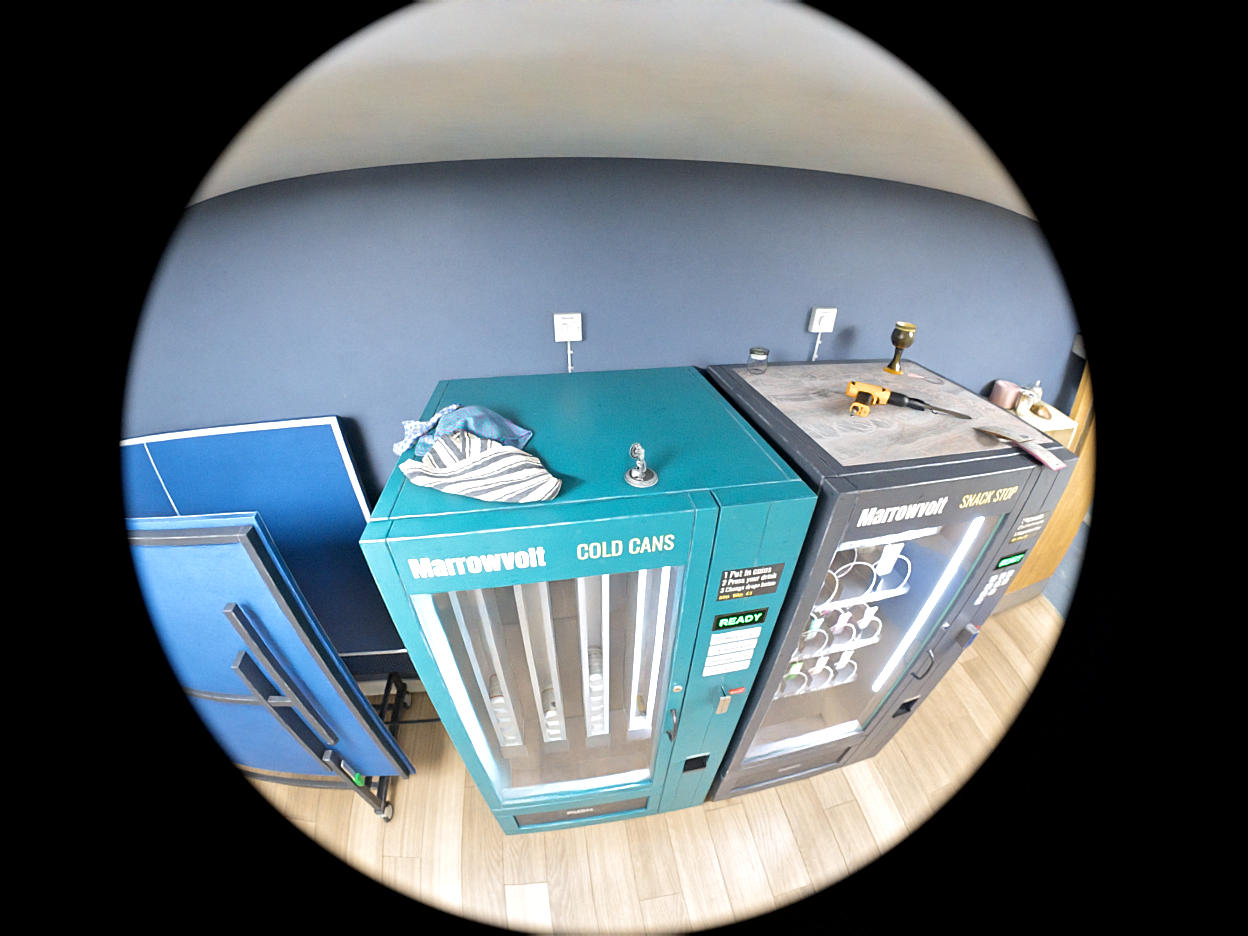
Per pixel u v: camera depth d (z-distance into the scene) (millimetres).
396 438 1492
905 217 1352
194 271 1090
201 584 921
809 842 1602
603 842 1659
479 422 979
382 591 787
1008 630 2469
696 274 1363
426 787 1831
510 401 1229
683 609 949
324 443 1312
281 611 1001
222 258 1096
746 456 964
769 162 1142
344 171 1057
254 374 1290
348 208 1108
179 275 1081
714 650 1050
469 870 1529
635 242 1286
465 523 767
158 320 1127
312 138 576
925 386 1351
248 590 951
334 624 1731
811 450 993
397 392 1408
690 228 1287
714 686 1156
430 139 738
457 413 1008
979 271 1494
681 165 1190
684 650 1035
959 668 2287
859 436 1044
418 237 1182
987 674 2218
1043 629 2411
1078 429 1802
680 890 1477
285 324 1233
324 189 1070
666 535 822
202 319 1168
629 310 1391
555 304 1345
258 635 988
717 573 904
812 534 945
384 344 1321
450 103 486
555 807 1488
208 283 1120
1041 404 1778
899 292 1496
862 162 945
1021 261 1492
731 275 1381
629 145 919
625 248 1291
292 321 1233
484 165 1116
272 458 1306
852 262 1414
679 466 928
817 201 1292
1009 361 1746
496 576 809
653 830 1701
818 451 983
